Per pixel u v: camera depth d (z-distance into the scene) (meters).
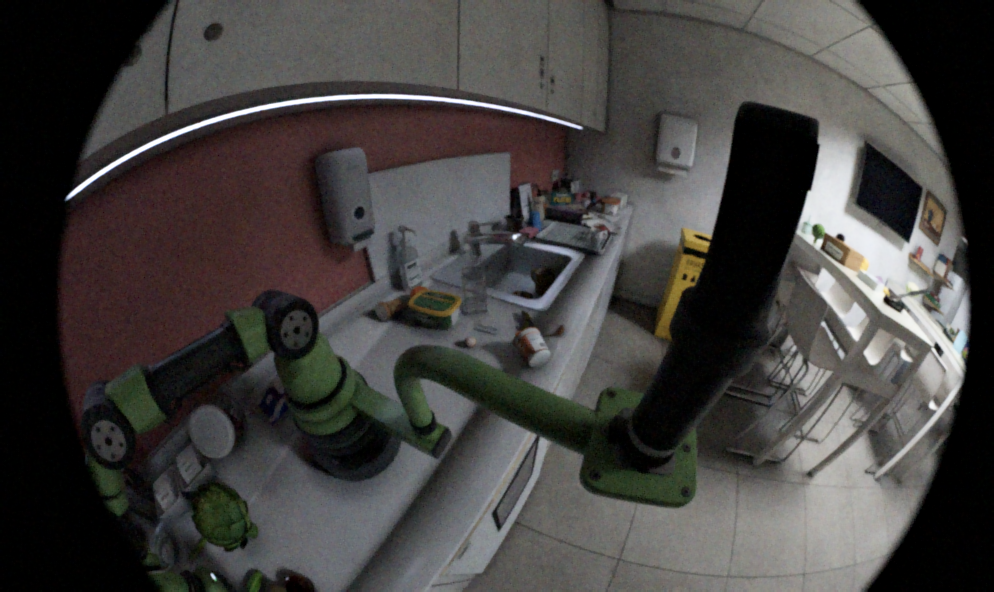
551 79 0.756
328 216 0.544
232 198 0.331
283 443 0.362
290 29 0.133
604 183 1.996
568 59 0.826
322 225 0.567
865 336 0.430
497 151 1.175
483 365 0.159
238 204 0.348
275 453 0.338
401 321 0.709
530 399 0.138
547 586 0.669
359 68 0.248
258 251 0.425
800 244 1.054
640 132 1.645
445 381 0.159
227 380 0.384
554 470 1.144
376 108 0.572
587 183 2.064
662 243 2.002
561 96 0.873
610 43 1.340
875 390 0.409
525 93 0.648
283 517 0.243
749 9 0.513
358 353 0.596
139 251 0.154
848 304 0.947
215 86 0.099
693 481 0.089
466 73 0.429
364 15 0.200
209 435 0.235
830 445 0.828
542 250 1.135
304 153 0.451
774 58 0.755
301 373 0.254
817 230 0.922
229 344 0.171
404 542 0.268
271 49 0.131
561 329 0.673
